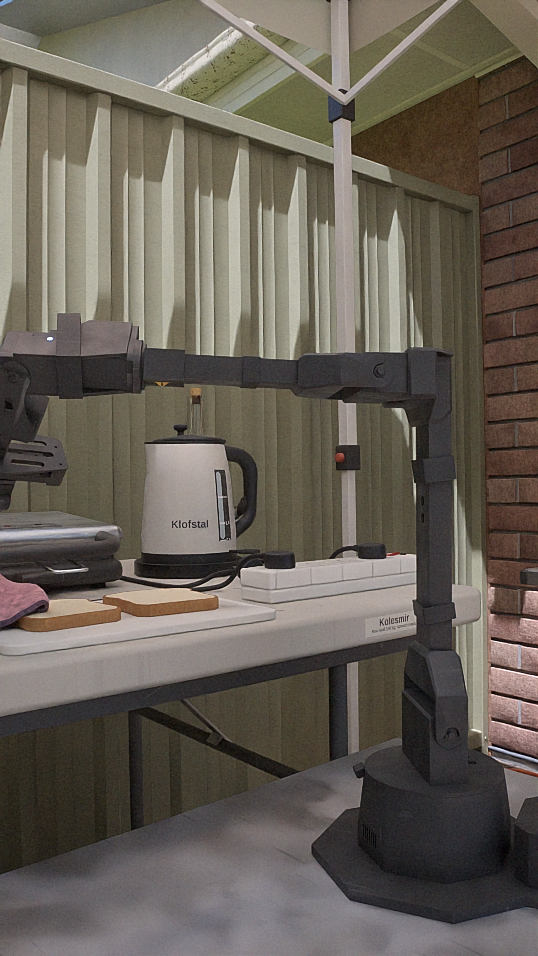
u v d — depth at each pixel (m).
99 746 1.665
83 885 0.643
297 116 2.774
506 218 2.404
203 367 0.651
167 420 1.791
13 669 0.646
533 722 2.341
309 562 1.047
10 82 1.557
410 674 0.706
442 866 0.620
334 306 2.128
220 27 3.550
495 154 2.430
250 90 2.612
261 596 0.957
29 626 0.735
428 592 0.671
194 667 0.757
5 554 0.943
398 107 2.691
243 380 0.653
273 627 0.822
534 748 2.336
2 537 1.005
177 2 3.852
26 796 1.551
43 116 1.621
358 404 2.146
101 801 1.663
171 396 1.787
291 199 2.027
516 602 2.389
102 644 0.722
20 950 0.548
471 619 1.031
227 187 1.913
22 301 1.566
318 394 0.680
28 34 5.218
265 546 1.967
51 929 0.576
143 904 0.612
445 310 2.382
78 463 1.663
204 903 0.613
